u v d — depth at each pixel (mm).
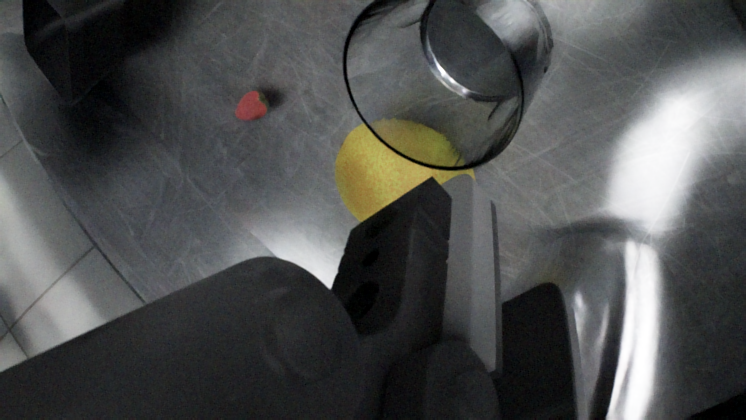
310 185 400
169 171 494
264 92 361
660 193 228
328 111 337
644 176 229
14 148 419
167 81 428
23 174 414
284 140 383
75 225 426
